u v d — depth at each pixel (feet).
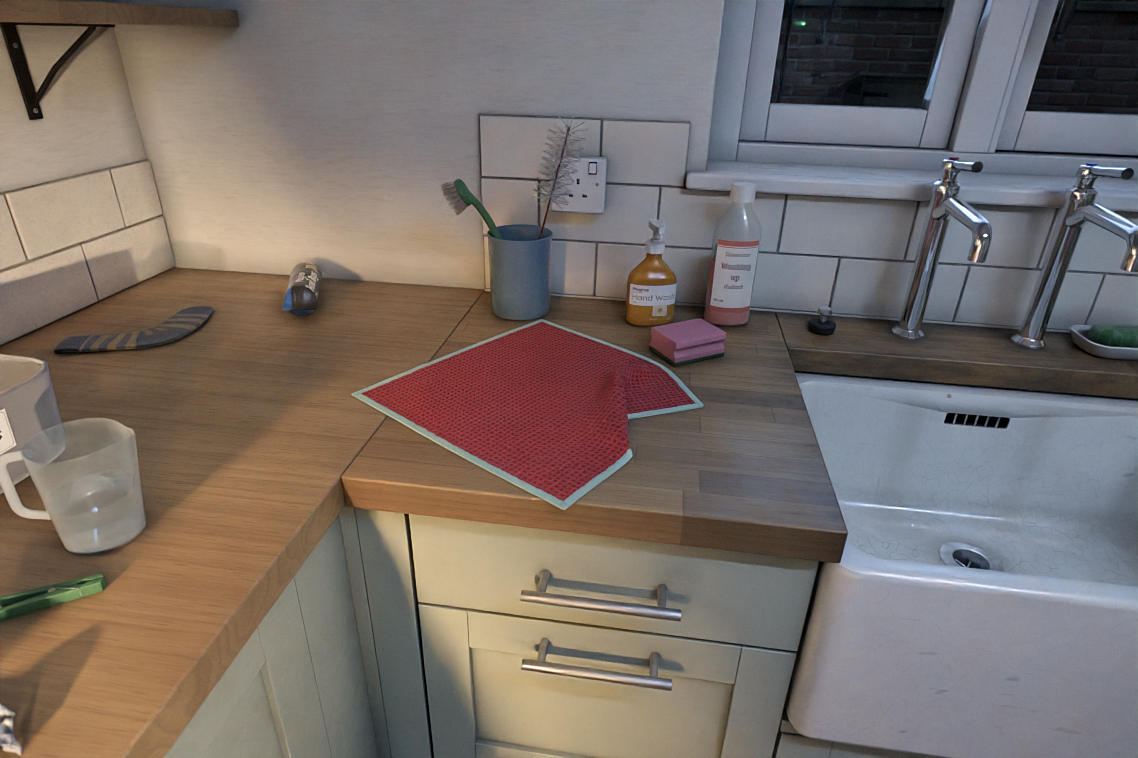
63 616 1.765
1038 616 2.146
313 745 2.450
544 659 2.545
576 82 3.496
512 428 2.632
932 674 2.316
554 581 2.493
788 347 3.405
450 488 2.296
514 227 3.713
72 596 1.810
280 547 2.016
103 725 1.494
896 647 2.287
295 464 2.400
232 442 2.518
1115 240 3.424
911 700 2.382
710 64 3.368
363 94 3.681
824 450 3.553
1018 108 3.636
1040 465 3.411
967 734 2.414
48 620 1.752
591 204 3.614
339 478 2.341
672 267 3.822
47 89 3.359
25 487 2.249
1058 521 3.517
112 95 3.749
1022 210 3.425
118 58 3.767
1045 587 2.131
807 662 2.433
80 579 1.838
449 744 3.012
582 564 2.437
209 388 2.887
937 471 3.510
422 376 3.010
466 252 3.994
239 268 4.265
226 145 3.922
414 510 2.356
